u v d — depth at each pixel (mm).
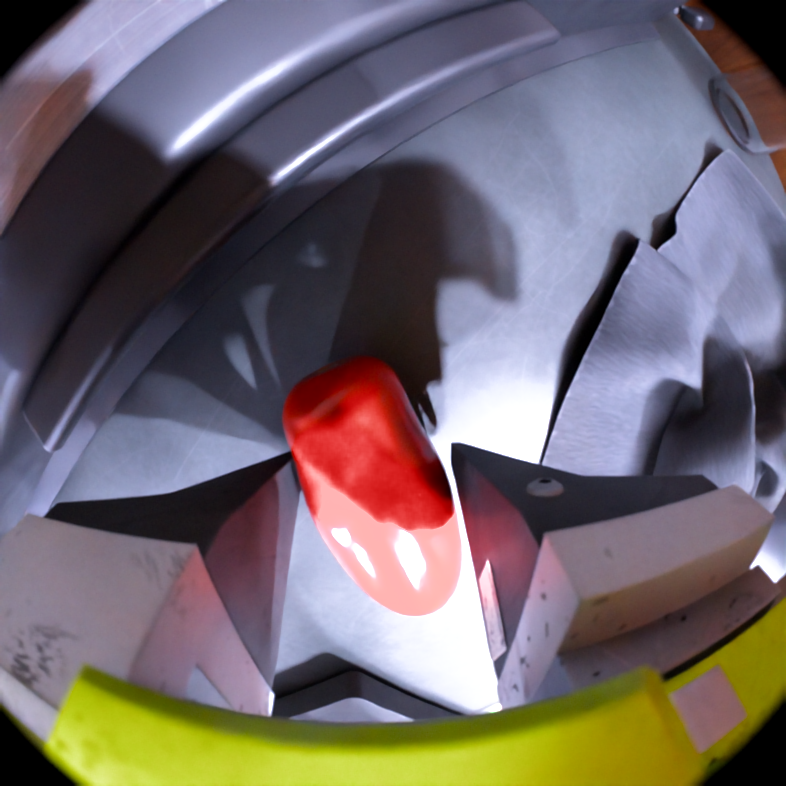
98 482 105
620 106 86
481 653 138
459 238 96
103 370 53
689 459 98
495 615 55
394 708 124
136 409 100
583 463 115
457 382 106
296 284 96
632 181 93
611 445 115
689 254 94
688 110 85
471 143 89
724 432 88
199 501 55
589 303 103
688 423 108
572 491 52
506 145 89
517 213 95
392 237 95
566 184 93
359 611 125
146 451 104
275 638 59
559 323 104
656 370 97
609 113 87
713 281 102
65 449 94
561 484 56
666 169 92
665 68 79
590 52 75
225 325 97
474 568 74
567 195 94
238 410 103
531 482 60
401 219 94
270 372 101
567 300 102
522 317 103
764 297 95
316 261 95
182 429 103
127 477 105
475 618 131
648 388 110
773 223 80
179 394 100
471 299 100
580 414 110
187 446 104
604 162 92
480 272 99
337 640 129
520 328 103
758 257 94
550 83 84
